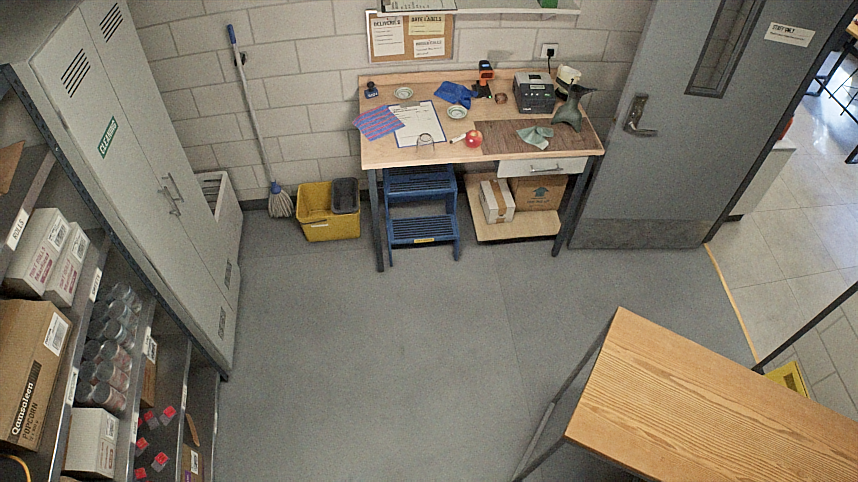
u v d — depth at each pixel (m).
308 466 2.149
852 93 4.369
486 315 2.667
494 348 2.546
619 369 1.444
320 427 2.270
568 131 2.250
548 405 2.352
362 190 3.084
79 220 1.395
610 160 2.339
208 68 2.231
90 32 1.184
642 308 2.692
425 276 2.817
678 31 1.738
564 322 2.641
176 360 1.913
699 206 2.617
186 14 1.973
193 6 1.949
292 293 2.732
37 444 0.945
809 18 1.606
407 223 2.763
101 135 1.288
